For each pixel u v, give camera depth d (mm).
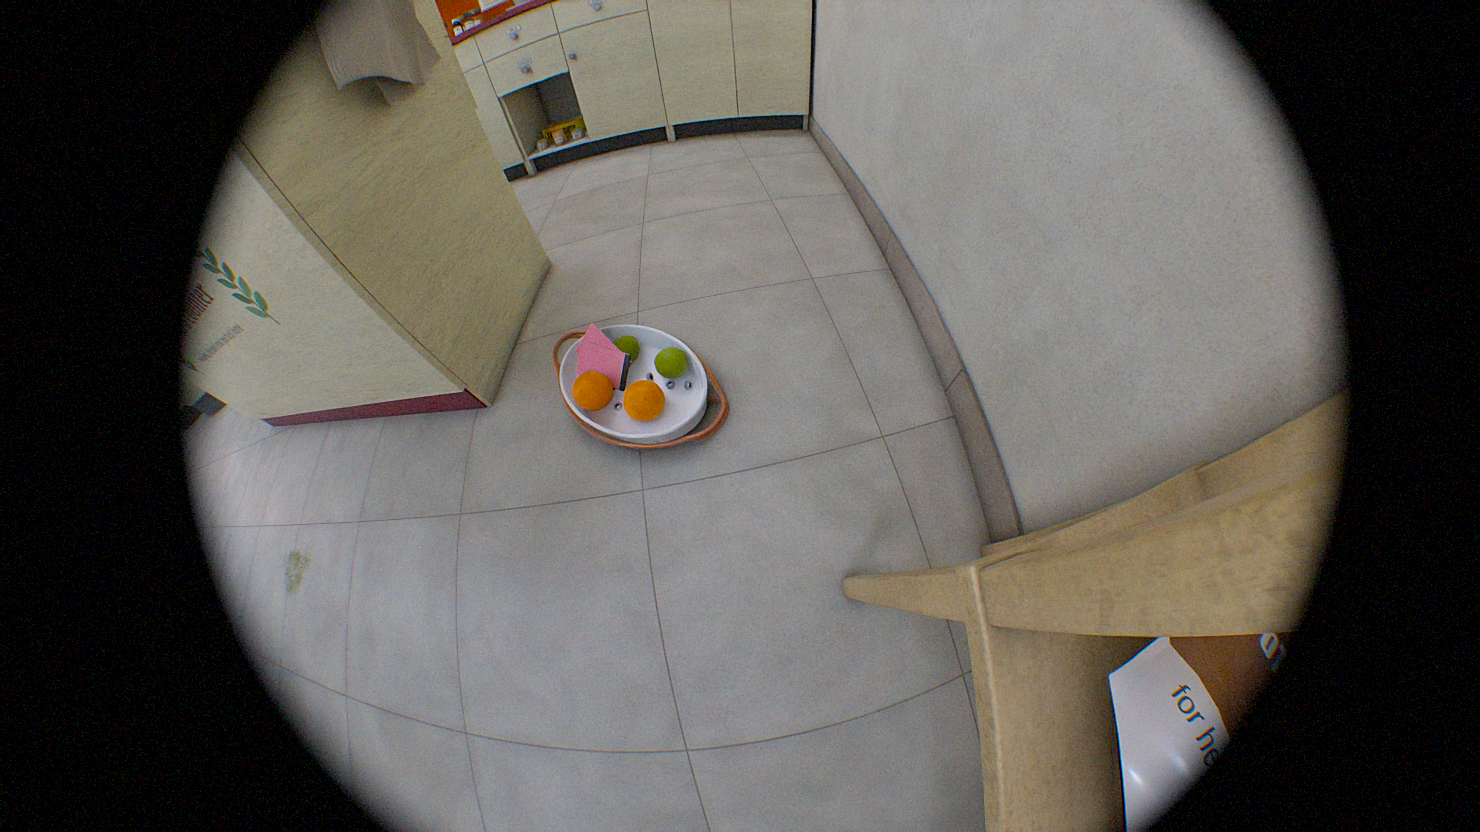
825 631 434
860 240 934
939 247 615
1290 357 75
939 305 654
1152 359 209
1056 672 102
